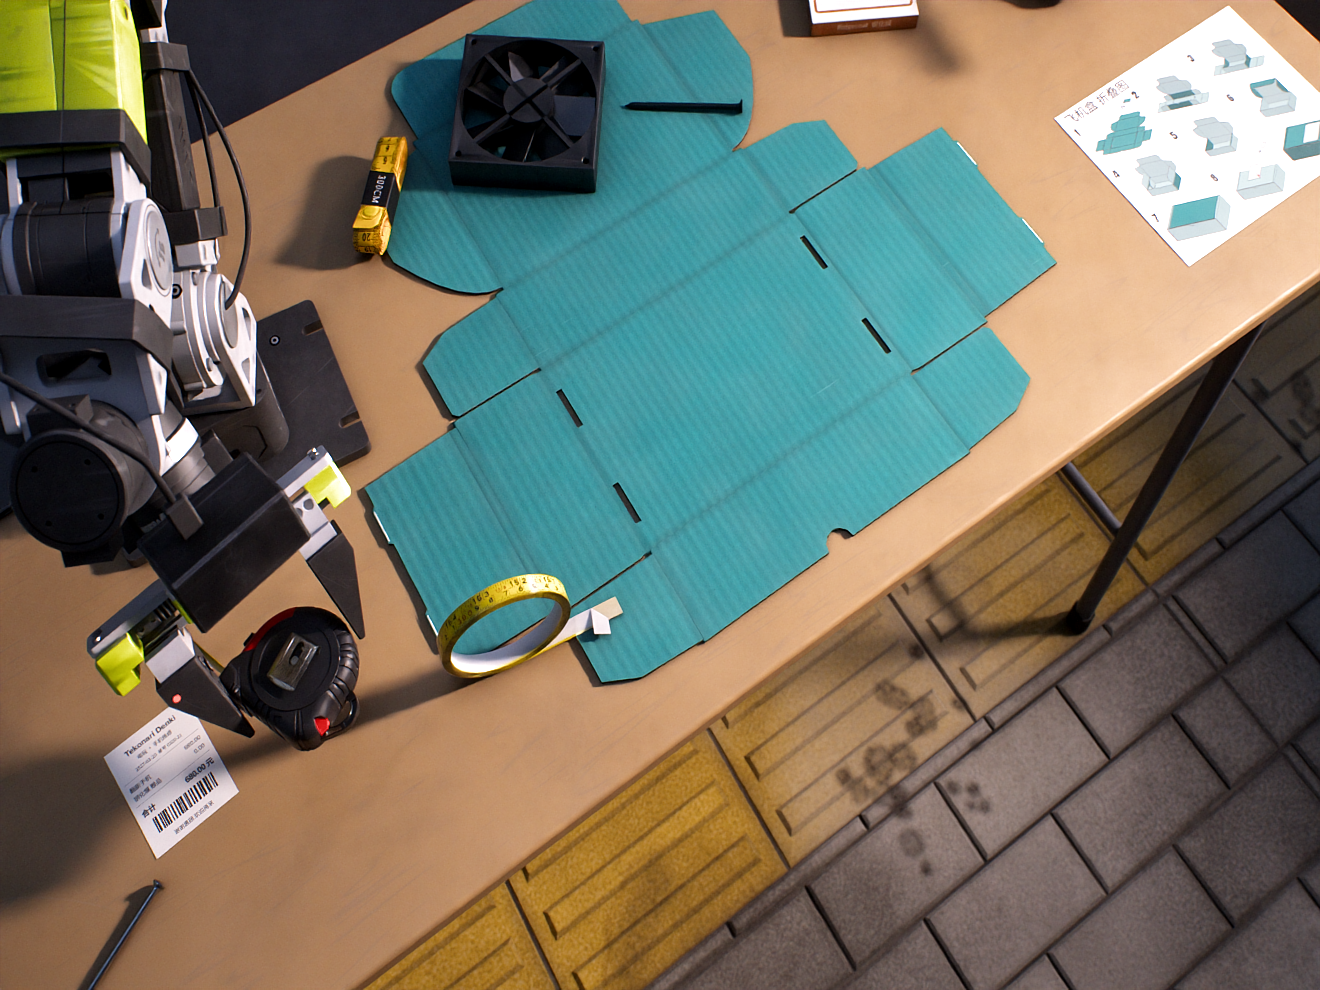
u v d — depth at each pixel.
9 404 0.678
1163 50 1.124
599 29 1.131
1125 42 1.129
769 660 0.881
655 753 0.852
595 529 0.920
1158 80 1.109
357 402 0.968
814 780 1.613
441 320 1.001
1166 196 1.056
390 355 0.987
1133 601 1.722
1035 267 1.022
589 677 0.875
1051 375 0.982
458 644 0.881
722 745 1.633
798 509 0.928
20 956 0.798
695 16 1.138
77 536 0.663
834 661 1.683
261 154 1.071
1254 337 1.208
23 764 0.848
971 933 1.534
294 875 0.818
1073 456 0.963
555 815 0.834
